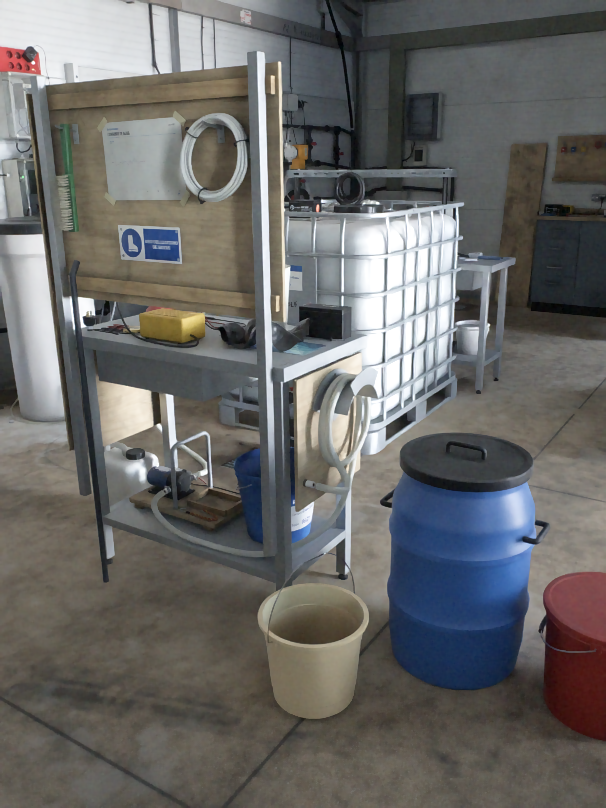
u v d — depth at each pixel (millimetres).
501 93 7040
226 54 6056
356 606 1966
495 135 7176
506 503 1849
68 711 1941
